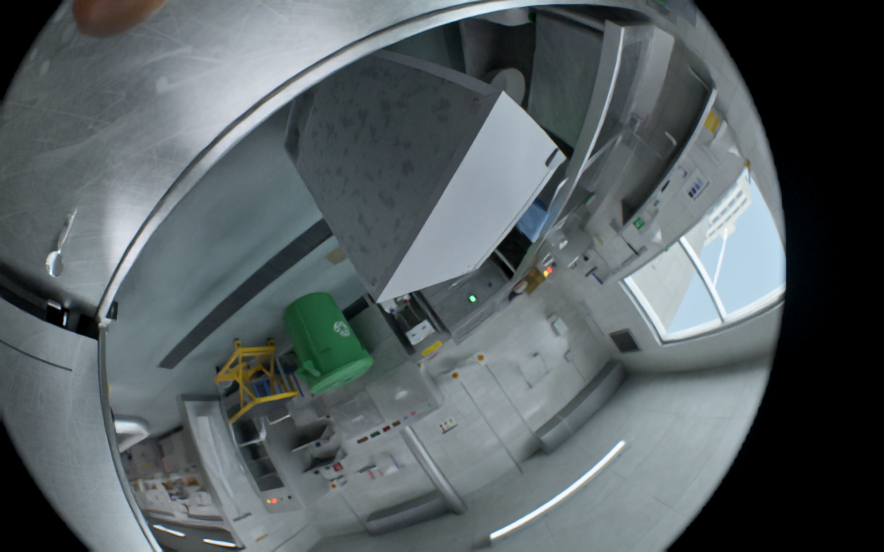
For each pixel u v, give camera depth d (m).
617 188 1.052
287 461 2.178
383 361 2.205
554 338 2.278
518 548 0.652
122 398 1.522
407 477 2.169
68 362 0.101
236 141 0.160
